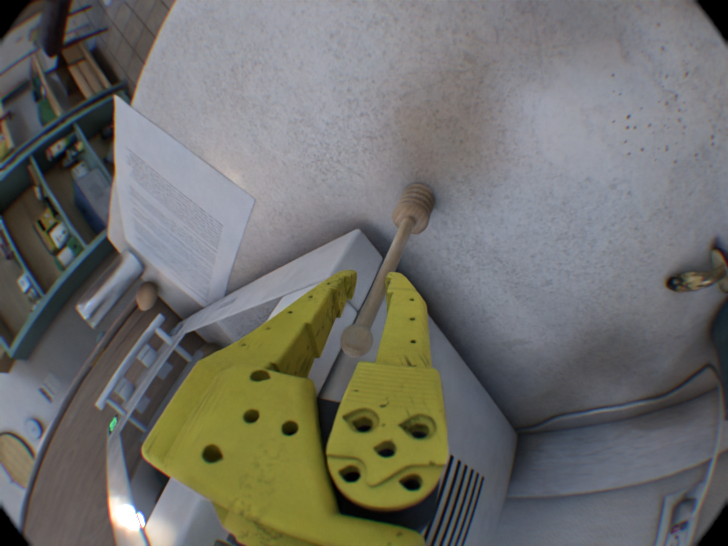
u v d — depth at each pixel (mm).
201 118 190
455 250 197
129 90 1244
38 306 740
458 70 120
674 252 121
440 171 163
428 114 143
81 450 296
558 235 159
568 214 147
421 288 233
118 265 383
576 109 107
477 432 245
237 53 145
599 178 124
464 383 245
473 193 165
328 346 150
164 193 270
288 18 123
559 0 71
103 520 253
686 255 116
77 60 883
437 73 125
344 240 192
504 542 253
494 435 273
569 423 303
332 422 55
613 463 225
